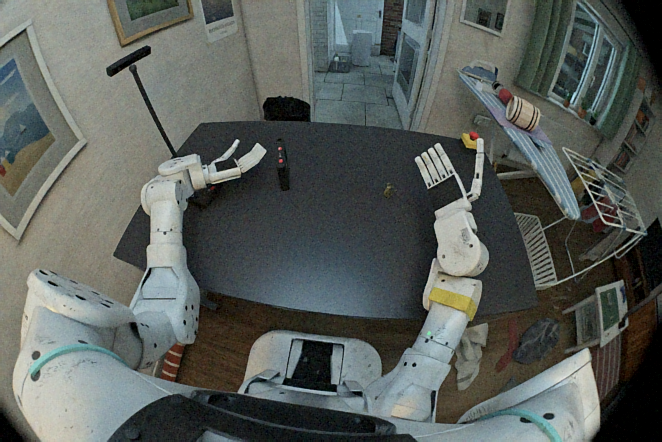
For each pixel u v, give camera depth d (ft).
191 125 3.642
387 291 1.470
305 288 1.530
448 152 2.394
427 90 5.043
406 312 1.357
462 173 2.164
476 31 3.258
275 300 1.481
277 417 0.242
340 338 2.427
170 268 1.259
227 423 0.186
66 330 0.223
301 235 1.808
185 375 2.919
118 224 2.326
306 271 1.612
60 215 1.424
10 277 0.670
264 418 0.230
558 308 2.745
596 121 2.741
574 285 2.902
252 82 5.709
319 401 0.598
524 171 2.260
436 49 4.111
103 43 1.441
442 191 1.358
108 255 2.145
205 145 2.695
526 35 2.630
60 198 1.417
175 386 0.292
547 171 1.714
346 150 2.451
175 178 1.607
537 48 2.400
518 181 5.431
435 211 1.378
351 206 1.964
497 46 3.293
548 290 3.135
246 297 1.498
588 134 3.344
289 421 0.233
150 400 0.182
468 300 0.912
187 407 0.194
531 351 2.287
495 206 1.851
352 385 1.106
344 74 10.596
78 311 0.313
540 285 2.630
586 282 2.764
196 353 3.225
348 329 3.509
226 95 4.586
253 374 2.143
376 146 2.481
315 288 1.526
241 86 5.162
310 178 2.203
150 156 2.805
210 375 2.975
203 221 1.940
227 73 4.396
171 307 1.054
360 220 1.867
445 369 0.795
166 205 1.396
